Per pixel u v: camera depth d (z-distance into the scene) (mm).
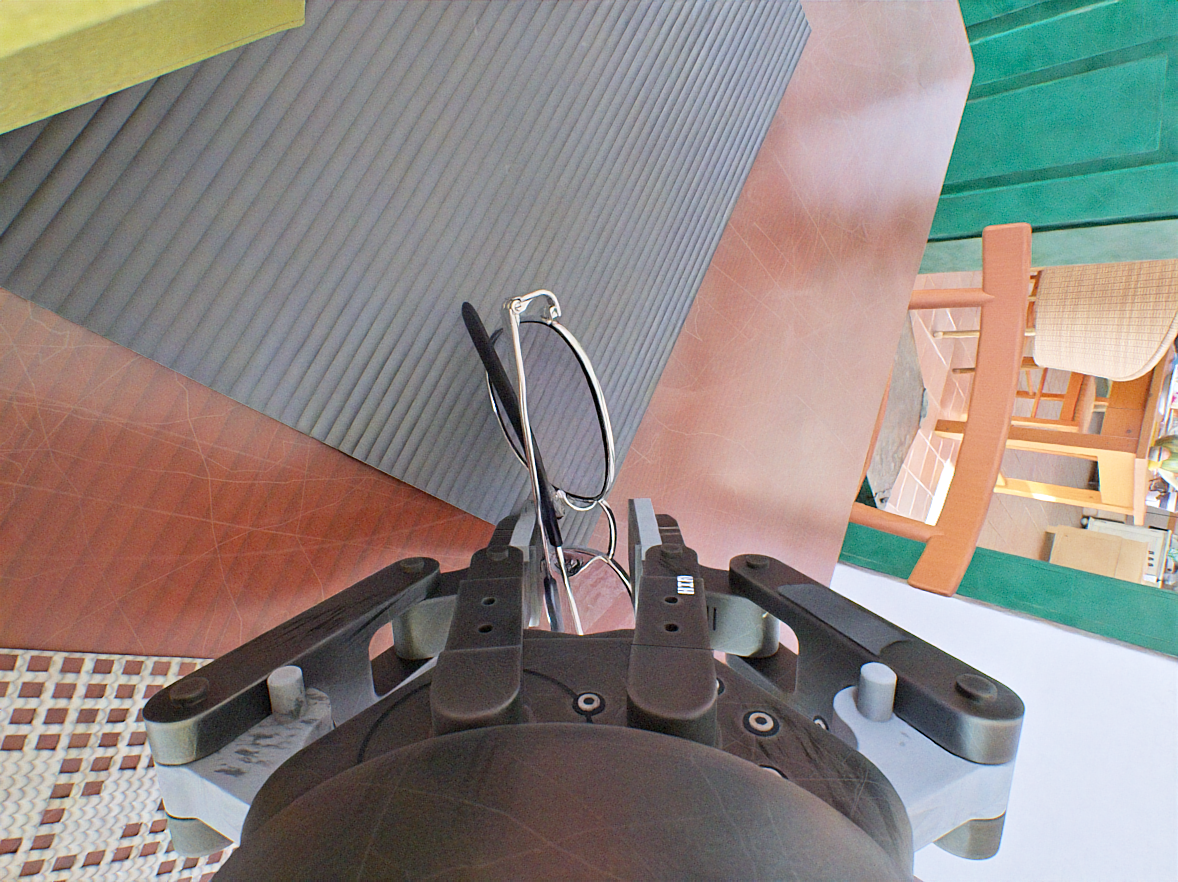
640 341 212
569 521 200
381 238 143
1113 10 1096
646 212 205
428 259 152
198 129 116
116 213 109
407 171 145
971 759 83
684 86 210
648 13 193
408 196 146
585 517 205
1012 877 1145
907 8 334
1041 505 5315
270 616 141
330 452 145
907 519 789
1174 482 2529
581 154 182
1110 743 1118
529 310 176
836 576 1547
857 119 311
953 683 89
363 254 141
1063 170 1350
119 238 110
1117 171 1291
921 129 371
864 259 339
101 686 120
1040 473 5072
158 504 123
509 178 166
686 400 242
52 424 110
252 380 128
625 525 226
